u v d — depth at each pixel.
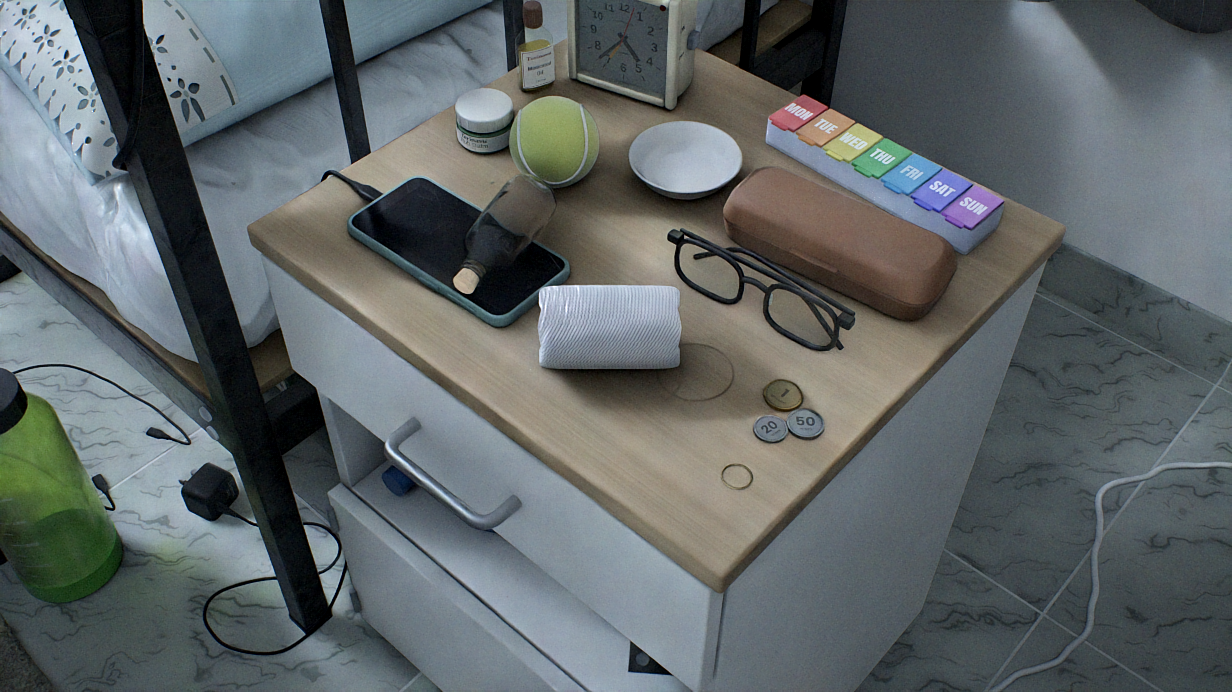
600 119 0.955
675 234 0.805
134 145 0.821
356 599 1.209
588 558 0.777
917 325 0.801
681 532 0.686
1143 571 1.351
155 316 1.028
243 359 0.999
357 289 0.821
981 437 1.045
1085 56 1.438
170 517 1.392
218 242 1.002
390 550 1.054
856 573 0.940
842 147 0.891
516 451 0.762
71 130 0.963
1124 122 1.450
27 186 1.082
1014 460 1.456
